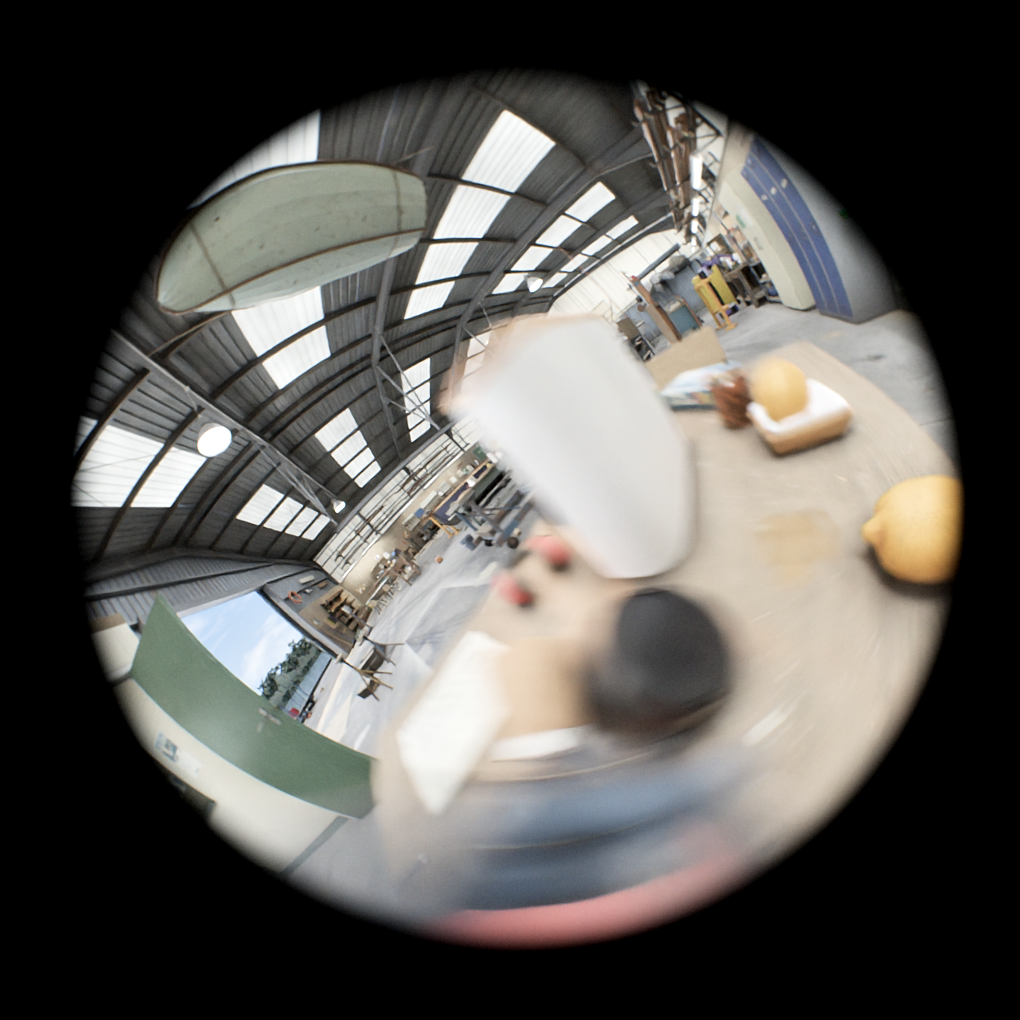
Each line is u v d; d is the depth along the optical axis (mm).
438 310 5128
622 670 100
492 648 346
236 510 3615
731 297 2971
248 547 4600
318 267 825
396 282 3012
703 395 353
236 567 3807
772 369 141
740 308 2513
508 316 9035
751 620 118
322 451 6065
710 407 358
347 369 4564
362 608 8820
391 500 12244
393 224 918
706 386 268
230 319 961
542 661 183
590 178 1542
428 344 6751
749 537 166
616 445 182
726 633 93
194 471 1829
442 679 362
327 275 992
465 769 173
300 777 434
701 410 394
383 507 11583
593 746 56
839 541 77
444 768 180
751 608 125
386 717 1496
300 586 6667
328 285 1913
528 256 4666
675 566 226
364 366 5177
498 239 3236
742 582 146
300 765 473
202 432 1027
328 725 2185
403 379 7226
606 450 181
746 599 133
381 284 2671
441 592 3331
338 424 5950
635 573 255
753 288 2159
